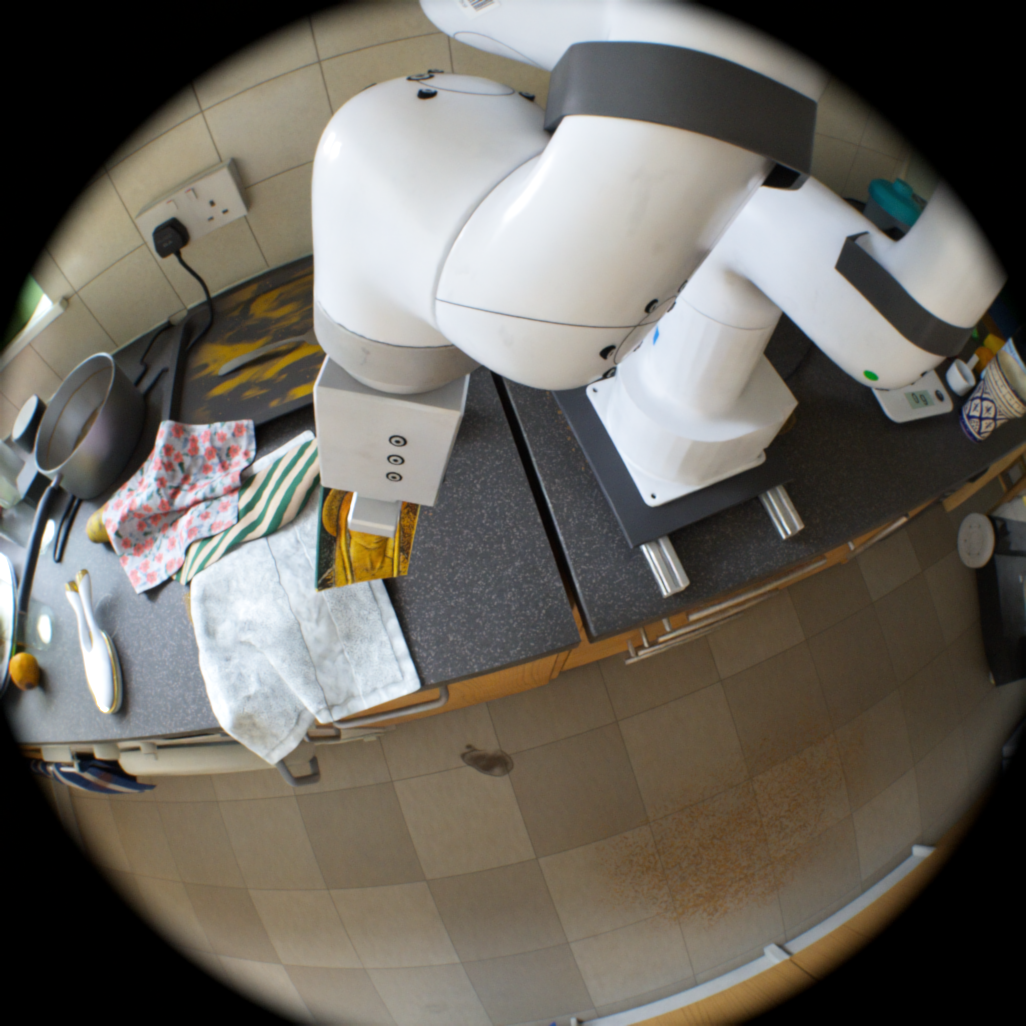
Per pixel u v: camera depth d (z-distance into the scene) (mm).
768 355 508
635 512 413
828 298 177
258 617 381
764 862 1018
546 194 88
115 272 457
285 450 474
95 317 499
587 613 410
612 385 455
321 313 159
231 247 537
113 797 1080
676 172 77
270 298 569
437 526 442
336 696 377
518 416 482
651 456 395
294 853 1072
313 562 411
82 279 426
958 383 477
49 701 371
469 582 423
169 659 399
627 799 1131
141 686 387
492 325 116
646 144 73
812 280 180
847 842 1000
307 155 457
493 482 456
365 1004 857
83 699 377
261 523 433
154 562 433
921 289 126
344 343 161
